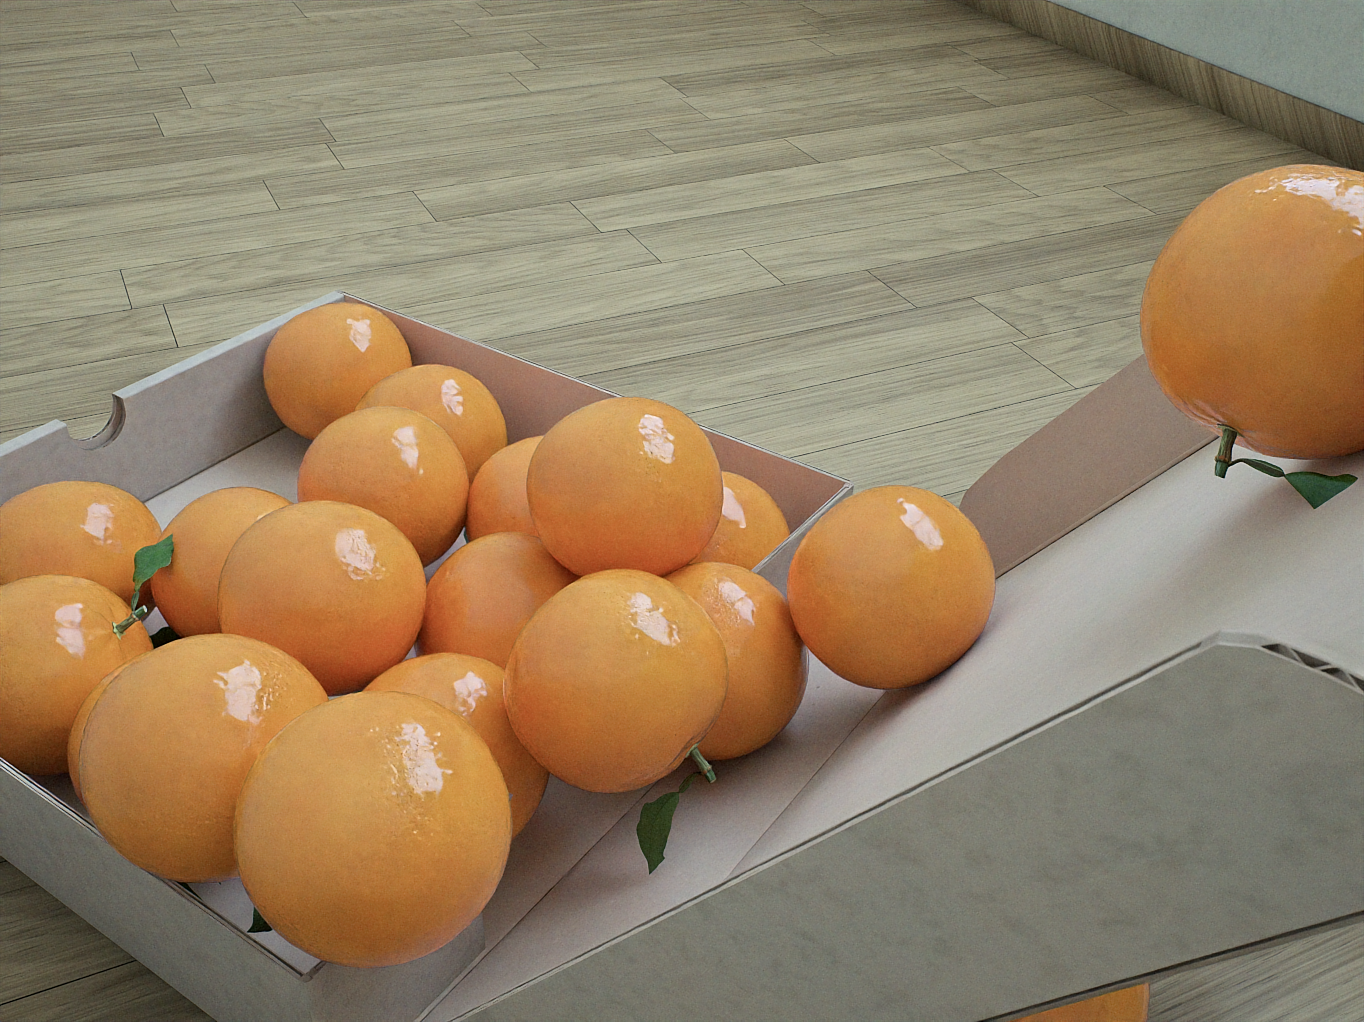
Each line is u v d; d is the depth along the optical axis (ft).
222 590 1.769
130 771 1.386
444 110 4.272
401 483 2.040
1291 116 4.162
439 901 1.285
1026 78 4.677
